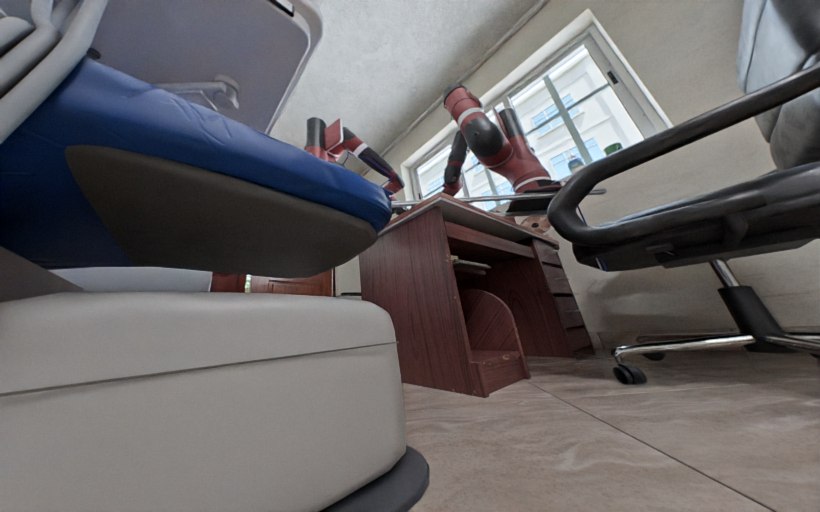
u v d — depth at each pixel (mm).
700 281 974
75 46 170
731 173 954
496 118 970
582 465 295
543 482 271
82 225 291
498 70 1875
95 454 157
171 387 188
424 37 1811
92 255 379
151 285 597
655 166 1123
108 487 156
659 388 545
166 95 205
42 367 159
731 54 996
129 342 185
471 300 892
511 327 767
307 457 227
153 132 193
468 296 904
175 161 218
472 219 919
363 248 425
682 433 350
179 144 205
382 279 957
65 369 163
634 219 547
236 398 209
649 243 565
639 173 1162
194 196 253
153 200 255
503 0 1635
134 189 236
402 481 277
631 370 582
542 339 1077
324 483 229
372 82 2113
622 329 1130
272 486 205
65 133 175
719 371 639
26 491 140
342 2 1581
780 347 538
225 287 1636
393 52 1894
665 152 530
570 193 630
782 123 586
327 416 249
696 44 1077
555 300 1078
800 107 505
